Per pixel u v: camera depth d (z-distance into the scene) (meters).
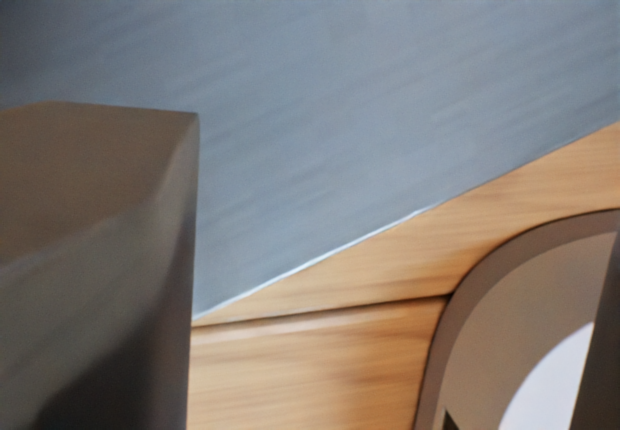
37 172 0.069
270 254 0.172
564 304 0.190
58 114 0.083
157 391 0.075
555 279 0.194
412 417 0.222
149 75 0.149
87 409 0.064
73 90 0.146
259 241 0.170
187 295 0.093
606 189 0.208
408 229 0.195
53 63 0.143
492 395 0.193
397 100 0.165
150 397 0.072
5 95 0.143
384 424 0.220
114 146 0.076
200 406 0.200
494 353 0.194
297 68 0.156
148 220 0.065
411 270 0.201
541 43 0.169
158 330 0.072
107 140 0.077
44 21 0.140
